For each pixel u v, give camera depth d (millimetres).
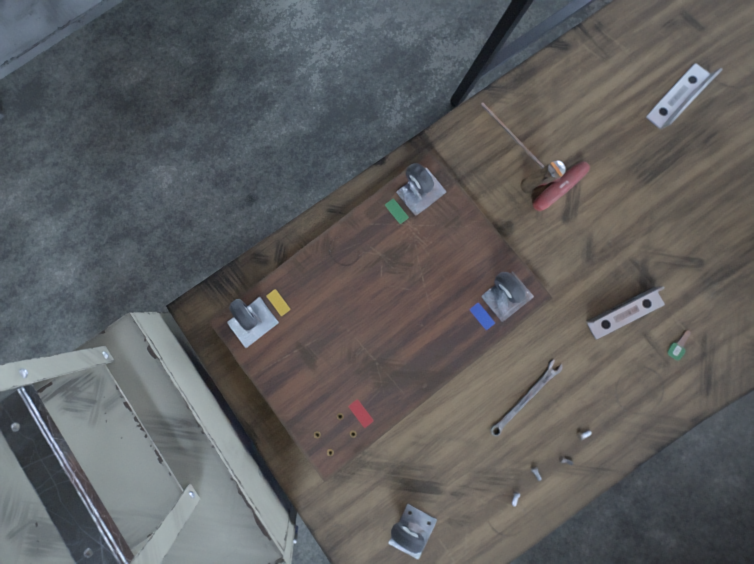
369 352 870
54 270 1778
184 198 1803
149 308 1754
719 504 1642
